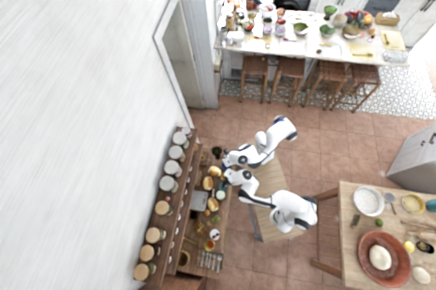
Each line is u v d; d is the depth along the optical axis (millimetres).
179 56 2290
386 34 2443
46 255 538
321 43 2385
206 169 1929
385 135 2908
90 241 707
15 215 446
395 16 2450
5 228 429
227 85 3423
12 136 420
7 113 405
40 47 452
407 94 3176
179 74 2587
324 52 2363
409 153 2532
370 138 2900
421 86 3225
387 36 2428
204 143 3002
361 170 2717
